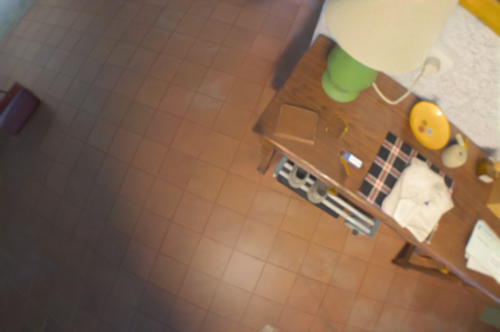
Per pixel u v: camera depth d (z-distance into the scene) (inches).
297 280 54.04
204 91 63.30
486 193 25.53
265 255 55.27
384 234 55.80
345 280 53.83
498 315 45.08
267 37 66.62
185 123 61.59
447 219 25.02
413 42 14.08
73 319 51.54
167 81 64.06
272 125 27.33
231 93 63.10
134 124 61.72
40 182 58.82
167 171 59.22
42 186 58.54
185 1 69.90
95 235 56.08
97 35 68.14
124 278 54.06
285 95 28.05
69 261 54.63
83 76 65.05
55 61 66.60
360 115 27.56
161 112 62.26
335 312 52.31
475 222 24.84
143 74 64.64
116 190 58.33
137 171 59.26
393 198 24.66
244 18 68.10
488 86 20.26
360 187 25.78
